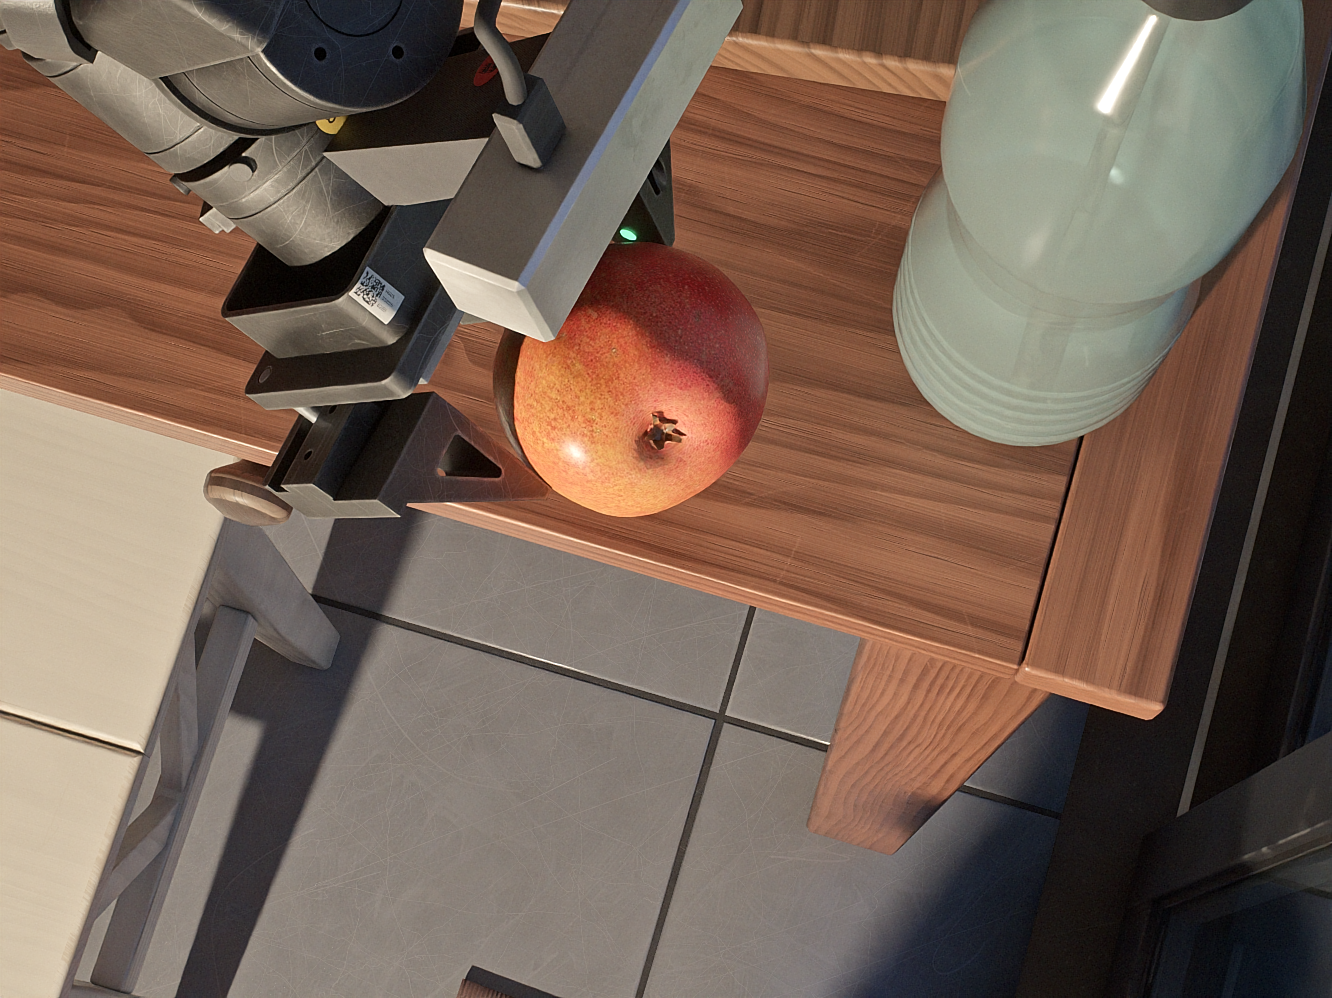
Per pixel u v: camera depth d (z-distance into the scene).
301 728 1.516
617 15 0.524
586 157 0.511
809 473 0.765
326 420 0.641
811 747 1.513
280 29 0.519
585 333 0.630
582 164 0.510
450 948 1.485
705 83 0.795
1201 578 1.531
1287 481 1.545
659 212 0.668
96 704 1.065
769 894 1.492
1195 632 1.523
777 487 0.764
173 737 1.245
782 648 1.526
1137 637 0.753
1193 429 0.768
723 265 0.781
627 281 0.635
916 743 1.063
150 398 0.771
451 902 1.491
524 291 0.504
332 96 0.527
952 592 0.756
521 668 1.524
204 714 1.293
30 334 0.776
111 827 1.054
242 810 1.504
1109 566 0.758
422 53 0.540
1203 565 1.533
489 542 1.542
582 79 0.519
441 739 1.514
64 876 1.048
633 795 1.506
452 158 0.546
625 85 0.516
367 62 0.532
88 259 0.782
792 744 1.513
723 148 0.790
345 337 0.607
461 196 0.514
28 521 1.084
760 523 0.761
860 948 1.484
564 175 0.510
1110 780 1.502
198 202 0.786
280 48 0.519
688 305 0.634
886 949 1.484
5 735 1.062
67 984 1.046
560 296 0.518
